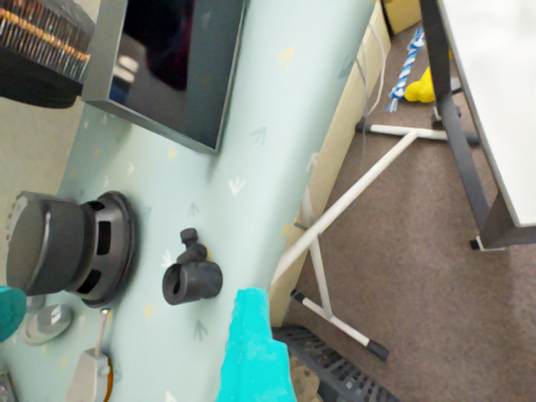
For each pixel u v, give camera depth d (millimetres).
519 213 191
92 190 310
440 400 776
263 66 177
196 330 178
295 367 955
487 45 217
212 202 188
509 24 211
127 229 225
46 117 368
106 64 133
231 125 188
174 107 155
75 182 342
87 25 235
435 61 578
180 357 183
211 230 184
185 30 157
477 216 619
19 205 312
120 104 134
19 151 361
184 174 213
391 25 948
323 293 823
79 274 217
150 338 205
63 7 230
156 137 246
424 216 850
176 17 152
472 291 765
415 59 943
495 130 205
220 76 179
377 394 859
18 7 187
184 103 160
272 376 53
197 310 180
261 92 175
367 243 934
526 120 197
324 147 889
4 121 344
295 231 931
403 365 832
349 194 651
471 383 745
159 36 145
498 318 731
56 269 198
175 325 191
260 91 176
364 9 156
